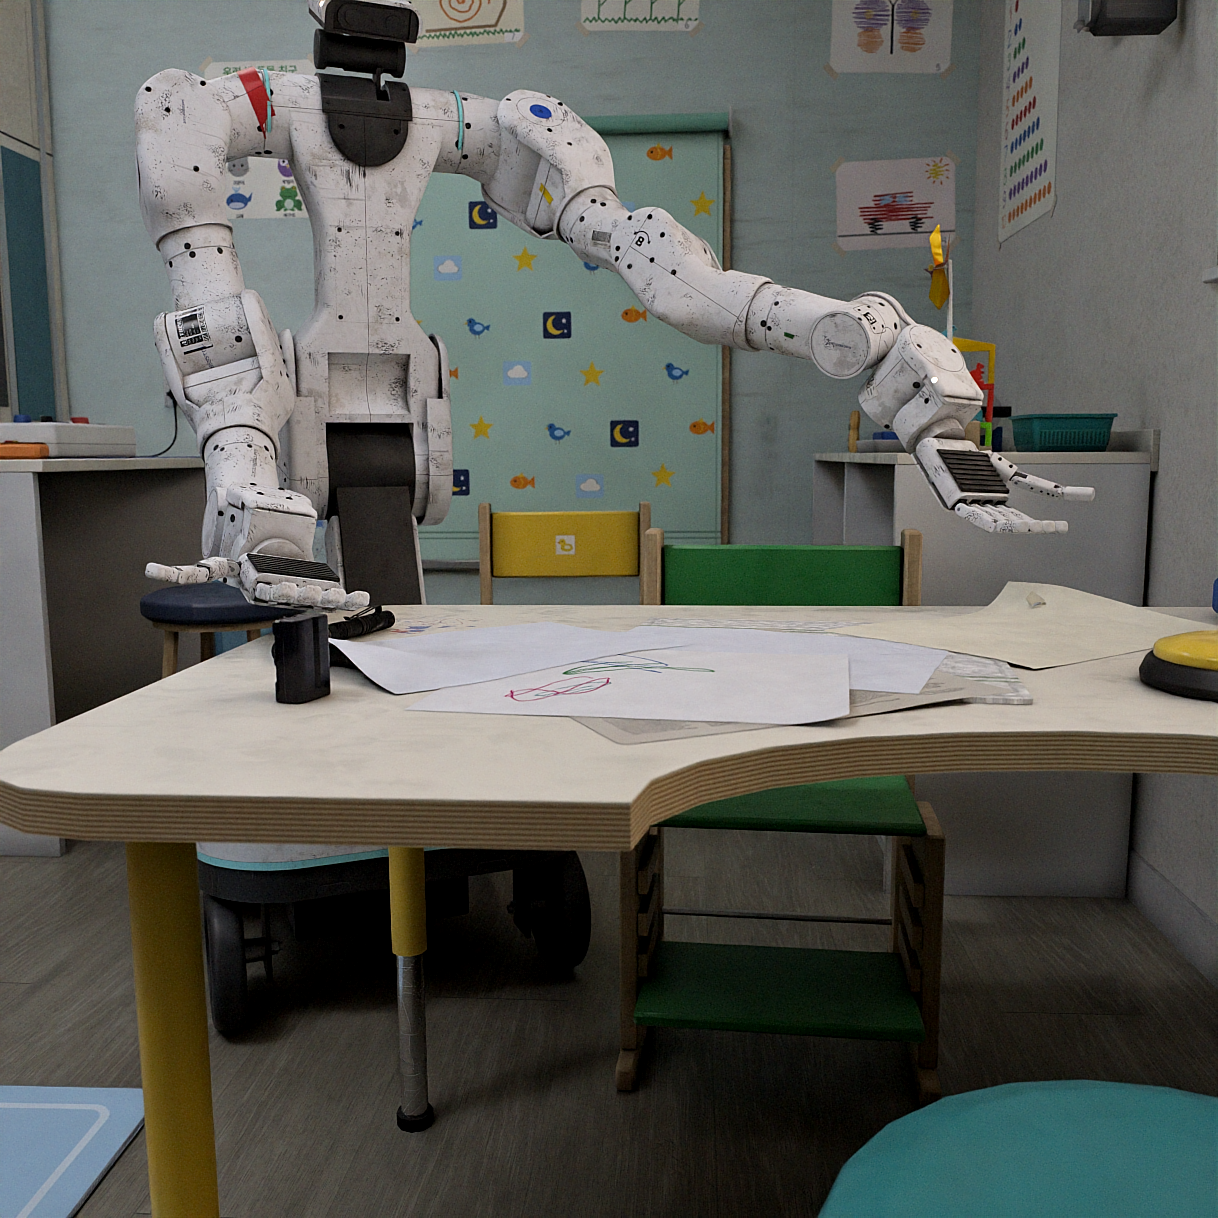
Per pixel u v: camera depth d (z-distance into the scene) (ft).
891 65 9.392
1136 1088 1.916
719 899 6.112
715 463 9.843
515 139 4.811
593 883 6.354
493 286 9.777
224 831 1.813
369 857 4.579
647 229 4.508
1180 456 5.507
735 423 9.883
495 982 5.166
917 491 5.868
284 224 9.933
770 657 2.883
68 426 7.821
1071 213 7.088
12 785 1.872
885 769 2.167
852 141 9.499
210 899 4.621
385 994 5.056
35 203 9.660
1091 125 6.727
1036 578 5.883
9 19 9.272
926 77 9.389
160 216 4.374
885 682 2.570
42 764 1.992
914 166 9.486
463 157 4.910
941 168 9.473
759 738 2.144
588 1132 4.013
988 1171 1.682
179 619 6.999
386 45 4.736
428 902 5.425
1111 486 5.794
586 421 9.875
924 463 3.957
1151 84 5.843
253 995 5.051
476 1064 4.468
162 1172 2.132
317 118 4.609
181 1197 2.139
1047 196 7.553
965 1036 4.652
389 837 1.794
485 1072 4.410
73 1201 3.617
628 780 1.874
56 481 8.910
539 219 4.990
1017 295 8.266
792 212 9.611
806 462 9.884
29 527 6.549
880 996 4.200
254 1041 4.651
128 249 10.062
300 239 9.941
